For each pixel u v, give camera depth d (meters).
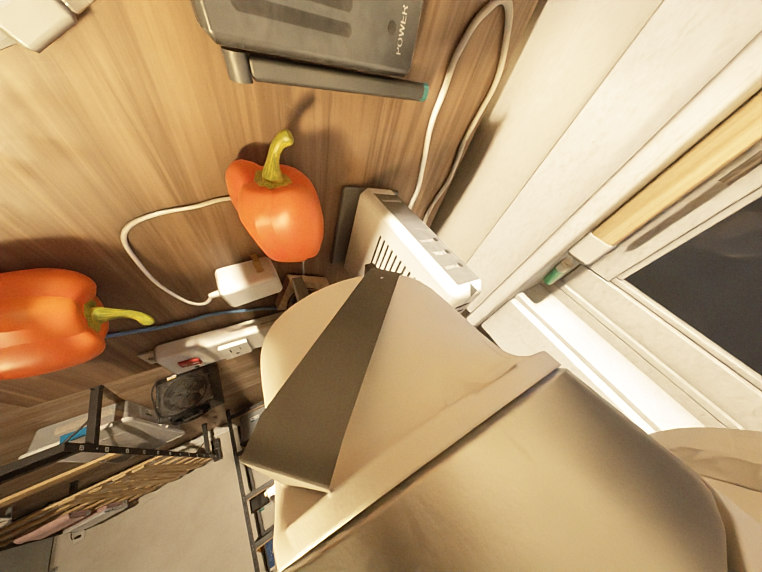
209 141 0.160
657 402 0.251
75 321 0.161
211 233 0.211
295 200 0.159
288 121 0.175
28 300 0.146
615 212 0.204
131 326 0.243
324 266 0.329
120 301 0.216
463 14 0.179
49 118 0.121
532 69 0.232
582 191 0.216
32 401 0.253
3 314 0.136
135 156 0.148
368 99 0.191
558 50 0.213
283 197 0.156
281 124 0.174
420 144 0.251
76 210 0.153
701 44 0.147
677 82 0.158
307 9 0.117
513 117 0.258
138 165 0.152
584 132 0.204
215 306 0.282
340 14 0.124
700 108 0.141
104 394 1.269
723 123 0.151
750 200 0.199
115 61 0.118
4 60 0.103
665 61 0.160
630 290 0.279
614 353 0.288
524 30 0.229
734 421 0.233
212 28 0.107
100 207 0.158
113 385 1.251
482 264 0.332
